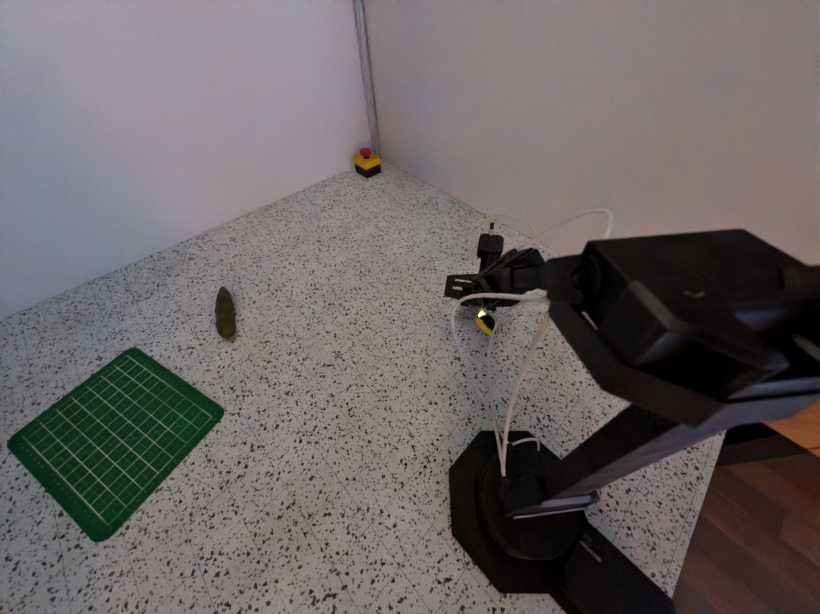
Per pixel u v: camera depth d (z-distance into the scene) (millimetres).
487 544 398
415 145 927
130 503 434
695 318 104
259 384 550
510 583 375
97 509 430
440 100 765
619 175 572
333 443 486
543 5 508
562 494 262
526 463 394
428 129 851
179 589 379
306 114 843
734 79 408
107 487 446
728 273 127
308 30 734
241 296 684
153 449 479
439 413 516
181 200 749
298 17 705
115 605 371
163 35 575
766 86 393
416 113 849
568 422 506
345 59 833
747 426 838
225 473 460
